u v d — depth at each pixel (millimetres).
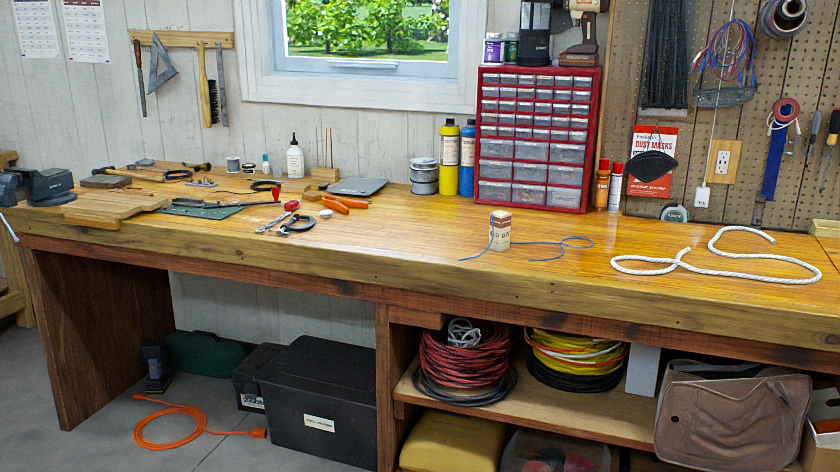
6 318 3441
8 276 3263
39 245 2249
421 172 2334
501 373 2012
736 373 1734
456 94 2323
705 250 1852
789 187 2055
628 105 2131
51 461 2383
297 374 2382
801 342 1514
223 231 1984
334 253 1850
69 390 2518
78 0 2719
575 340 1940
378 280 1832
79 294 2510
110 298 2667
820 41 1904
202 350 2851
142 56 2708
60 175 2247
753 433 1644
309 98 2503
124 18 2677
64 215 2142
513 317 1752
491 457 2027
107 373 2699
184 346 2876
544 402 1939
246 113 2635
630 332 1658
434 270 1764
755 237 1956
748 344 1572
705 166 2115
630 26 2054
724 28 1973
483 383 1964
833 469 1595
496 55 2100
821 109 1959
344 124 2510
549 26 2046
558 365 1991
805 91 1957
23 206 2211
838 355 1513
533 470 2054
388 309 1883
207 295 3012
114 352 2723
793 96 1972
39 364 3012
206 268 2042
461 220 2093
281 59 2583
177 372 2953
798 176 2037
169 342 2903
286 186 2390
